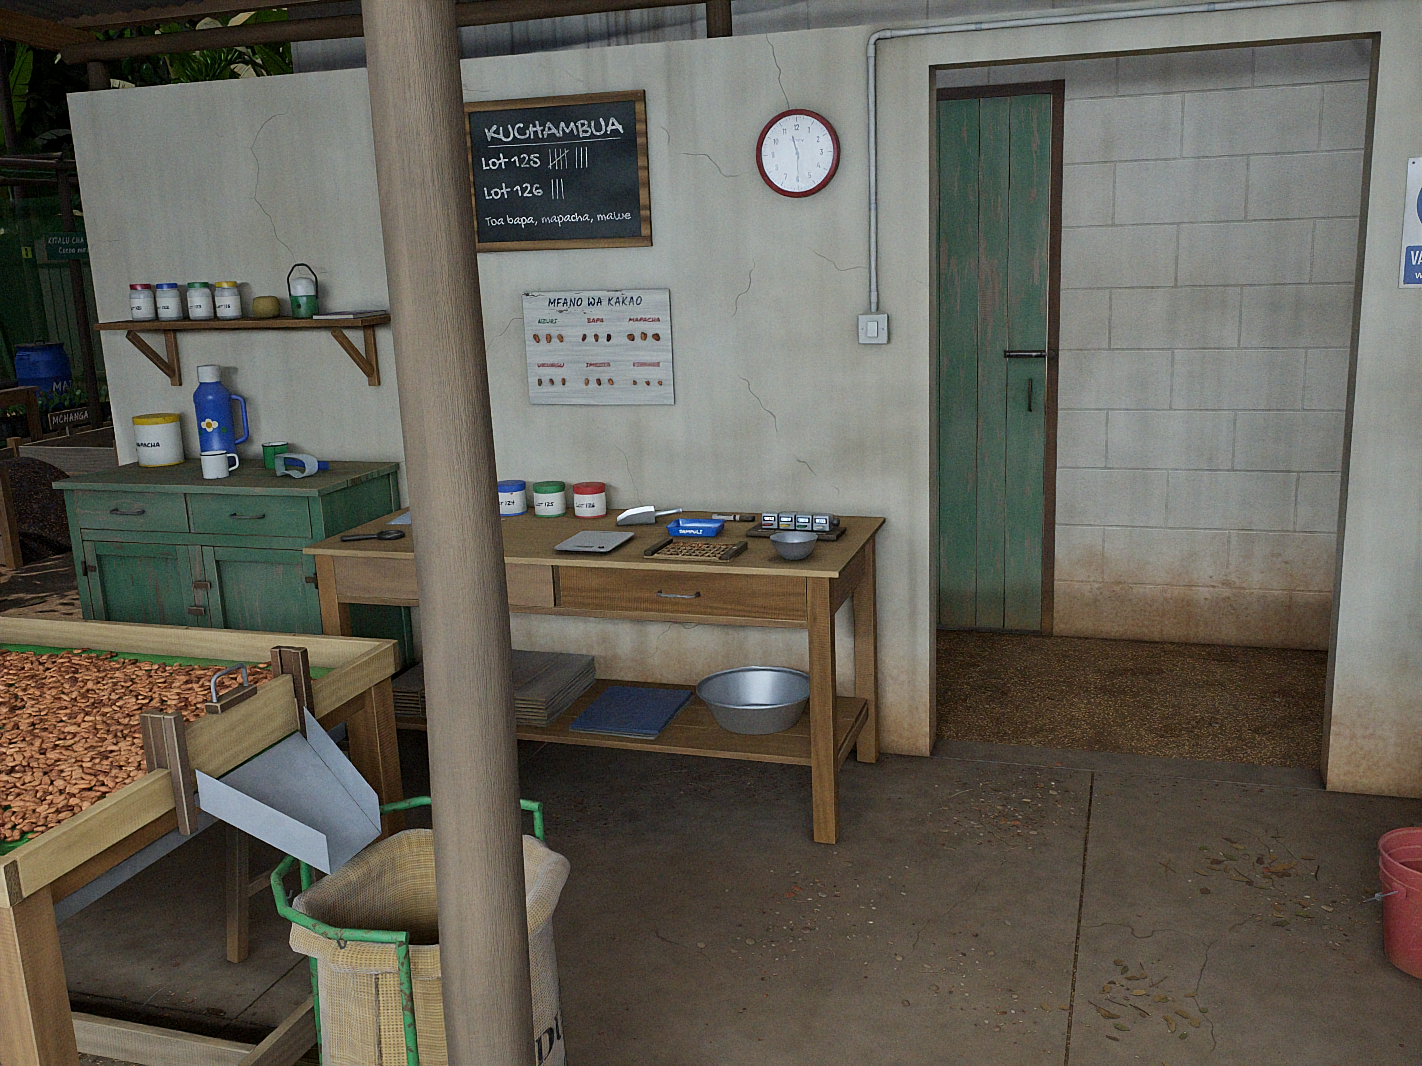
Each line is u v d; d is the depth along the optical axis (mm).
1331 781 3780
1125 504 5096
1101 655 5037
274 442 4484
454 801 1326
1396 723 3690
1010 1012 2785
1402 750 3701
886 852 3515
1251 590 5026
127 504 4297
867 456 3979
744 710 3736
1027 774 3974
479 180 4149
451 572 1275
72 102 4553
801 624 3464
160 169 4506
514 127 4073
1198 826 3595
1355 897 3195
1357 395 3529
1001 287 5050
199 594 4293
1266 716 4368
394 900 2331
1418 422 3499
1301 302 4745
